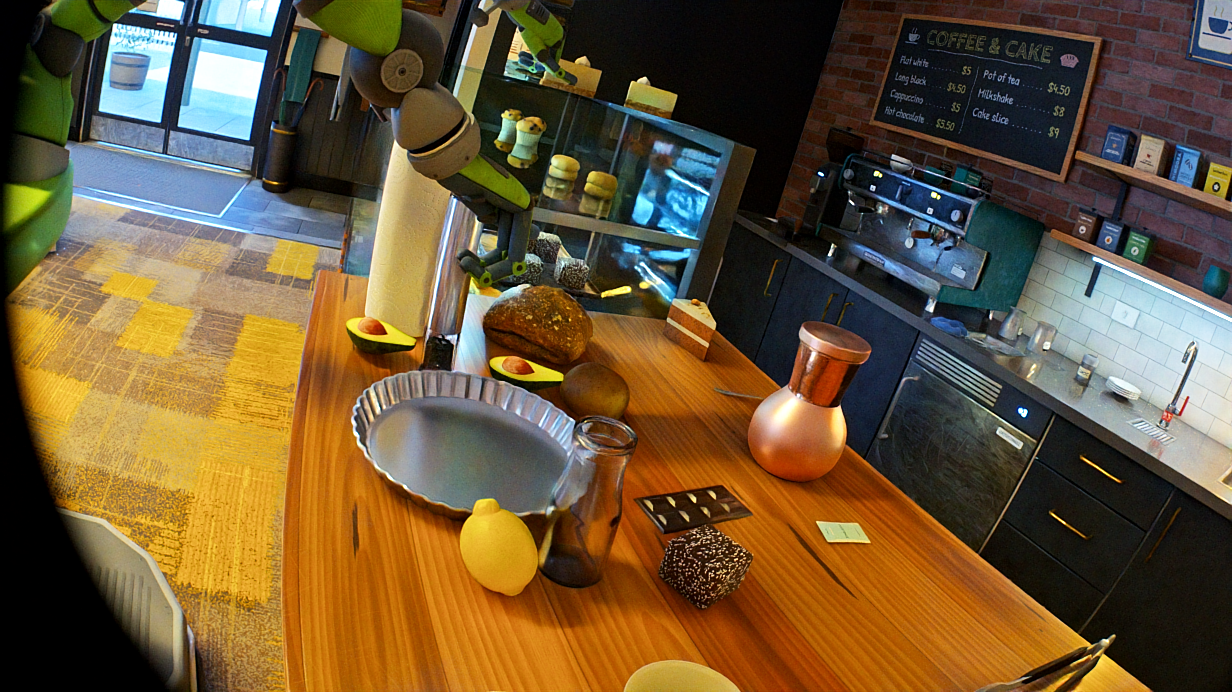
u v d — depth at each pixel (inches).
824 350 30.67
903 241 105.57
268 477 57.64
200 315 80.69
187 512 44.99
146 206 105.85
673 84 139.29
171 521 42.34
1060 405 64.38
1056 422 65.27
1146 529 51.40
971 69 114.85
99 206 93.16
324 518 17.78
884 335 91.80
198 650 28.63
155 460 48.30
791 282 112.02
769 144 155.82
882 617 22.22
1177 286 67.89
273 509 53.40
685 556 20.95
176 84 136.05
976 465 73.54
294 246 123.43
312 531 16.88
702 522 26.03
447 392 29.25
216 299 87.74
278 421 68.15
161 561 36.88
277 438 64.95
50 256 66.60
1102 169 83.03
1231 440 62.13
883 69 137.80
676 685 13.76
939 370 81.93
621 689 15.68
